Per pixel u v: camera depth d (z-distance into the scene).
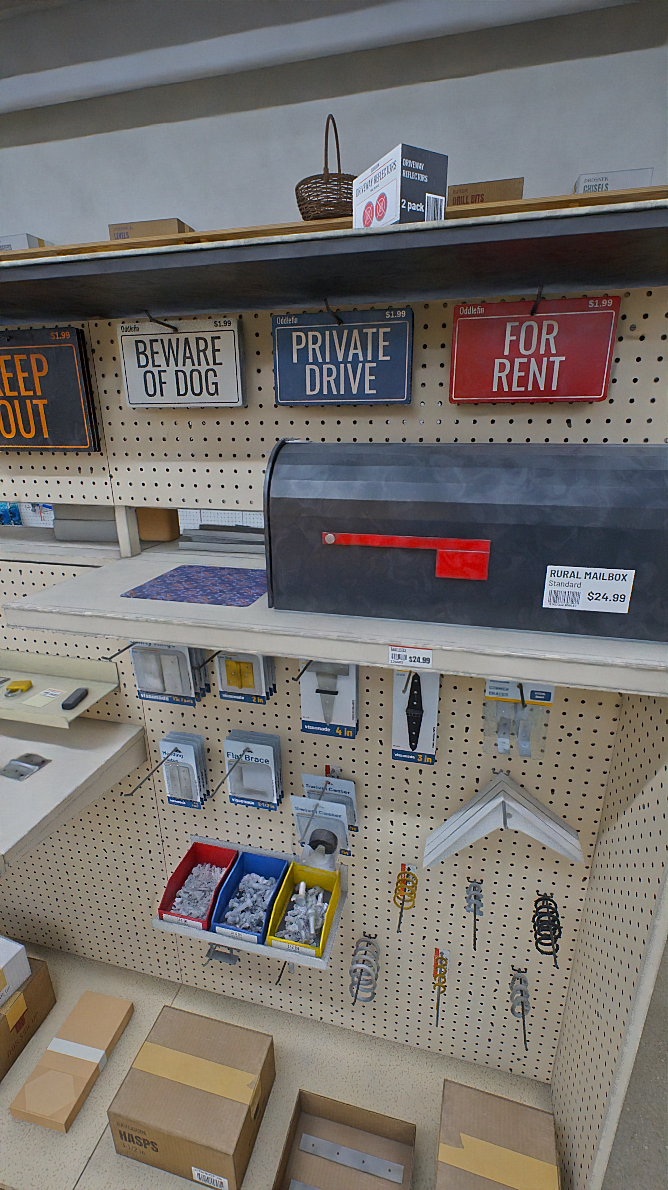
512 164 2.561
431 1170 1.012
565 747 0.888
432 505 0.614
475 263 0.594
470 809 0.912
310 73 2.647
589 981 0.927
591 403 0.725
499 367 0.700
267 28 2.278
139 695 0.997
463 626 0.648
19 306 0.799
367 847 1.061
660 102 2.362
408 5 2.139
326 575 0.672
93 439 0.892
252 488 0.881
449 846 0.903
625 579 0.584
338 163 2.589
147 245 2.777
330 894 1.093
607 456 0.587
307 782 0.991
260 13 2.263
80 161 3.048
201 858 1.170
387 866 1.064
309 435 0.830
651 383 0.697
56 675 1.119
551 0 2.039
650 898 0.668
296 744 1.024
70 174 3.084
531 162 2.541
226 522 3.483
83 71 2.509
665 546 0.564
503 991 1.092
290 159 2.785
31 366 0.867
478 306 0.683
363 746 0.988
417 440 0.792
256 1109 1.045
